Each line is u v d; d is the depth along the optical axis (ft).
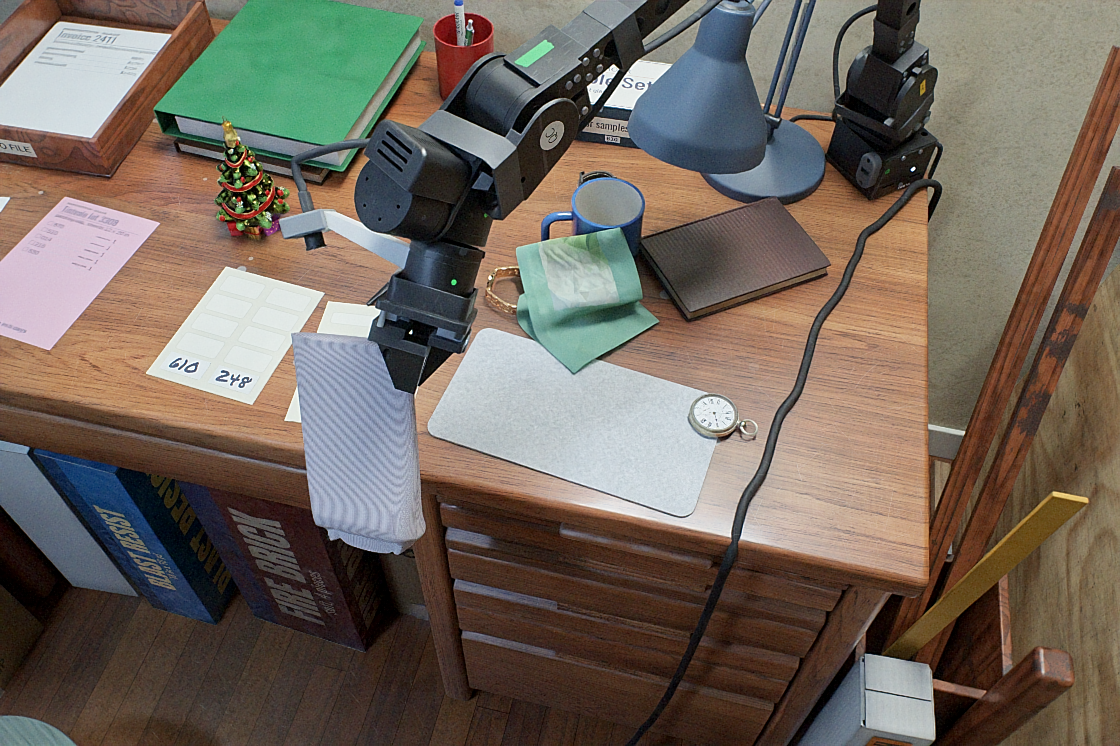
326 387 2.610
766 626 3.614
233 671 5.288
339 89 4.066
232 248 3.809
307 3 4.462
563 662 4.389
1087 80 4.056
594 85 4.161
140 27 4.704
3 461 4.426
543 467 3.193
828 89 4.374
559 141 2.308
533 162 2.289
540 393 3.380
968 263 4.970
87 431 3.665
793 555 3.029
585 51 2.255
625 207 3.696
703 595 3.546
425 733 5.099
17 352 3.472
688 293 3.605
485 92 2.267
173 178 4.057
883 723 3.555
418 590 5.185
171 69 4.365
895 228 3.936
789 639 3.653
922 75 3.576
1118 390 4.319
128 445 3.676
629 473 3.183
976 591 3.159
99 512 4.548
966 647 4.496
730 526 3.080
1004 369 3.790
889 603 4.737
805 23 3.694
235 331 3.542
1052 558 4.529
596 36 2.320
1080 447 4.529
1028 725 4.366
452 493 3.218
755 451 3.257
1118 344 4.419
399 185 2.176
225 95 4.029
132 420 3.347
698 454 3.233
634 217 3.680
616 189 3.652
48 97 4.337
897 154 3.887
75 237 3.829
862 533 3.071
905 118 3.725
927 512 3.129
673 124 3.067
